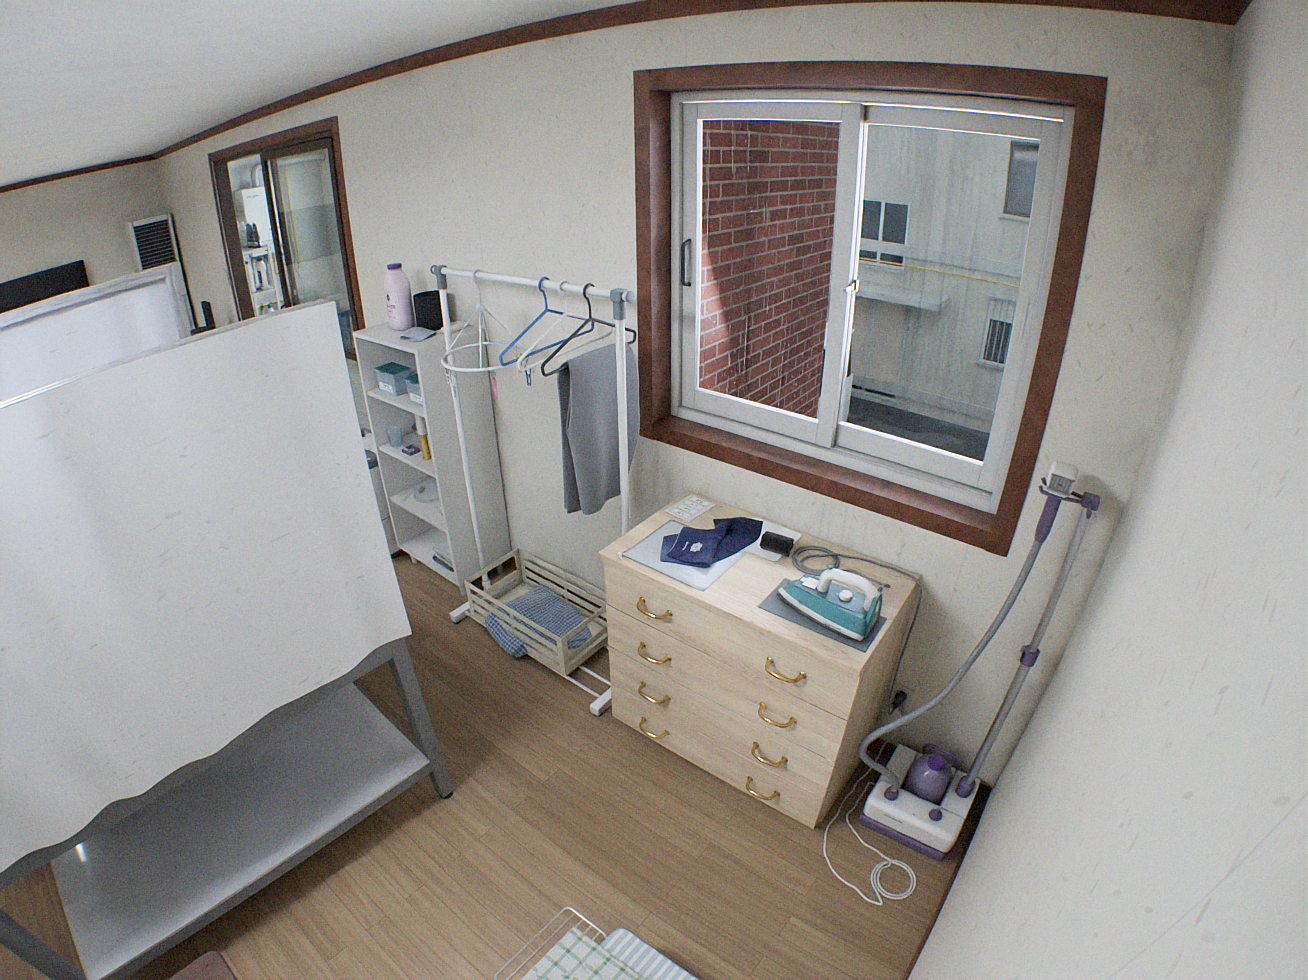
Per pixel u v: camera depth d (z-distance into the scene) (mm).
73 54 1077
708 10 1444
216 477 1113
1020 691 1661
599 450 1966
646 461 2261
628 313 2048
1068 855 610
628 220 1900
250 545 1208
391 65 2217
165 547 1071
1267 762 270
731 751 1890
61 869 1337
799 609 1613
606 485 2059
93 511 936
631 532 1957
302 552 1309
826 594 1557
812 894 1658
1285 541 353
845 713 1535
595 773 2085
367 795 1723
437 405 2459
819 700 1575
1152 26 890
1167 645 587
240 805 1642
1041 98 1100
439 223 2463
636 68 1657
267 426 1171
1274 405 446
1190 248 1023
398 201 2580
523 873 1746
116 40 1080
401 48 1952
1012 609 1595
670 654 1882
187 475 1070
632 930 1586
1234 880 245
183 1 955
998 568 1583
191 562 1123
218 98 2348
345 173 2762
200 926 1322
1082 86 1025
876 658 1557
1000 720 1584
